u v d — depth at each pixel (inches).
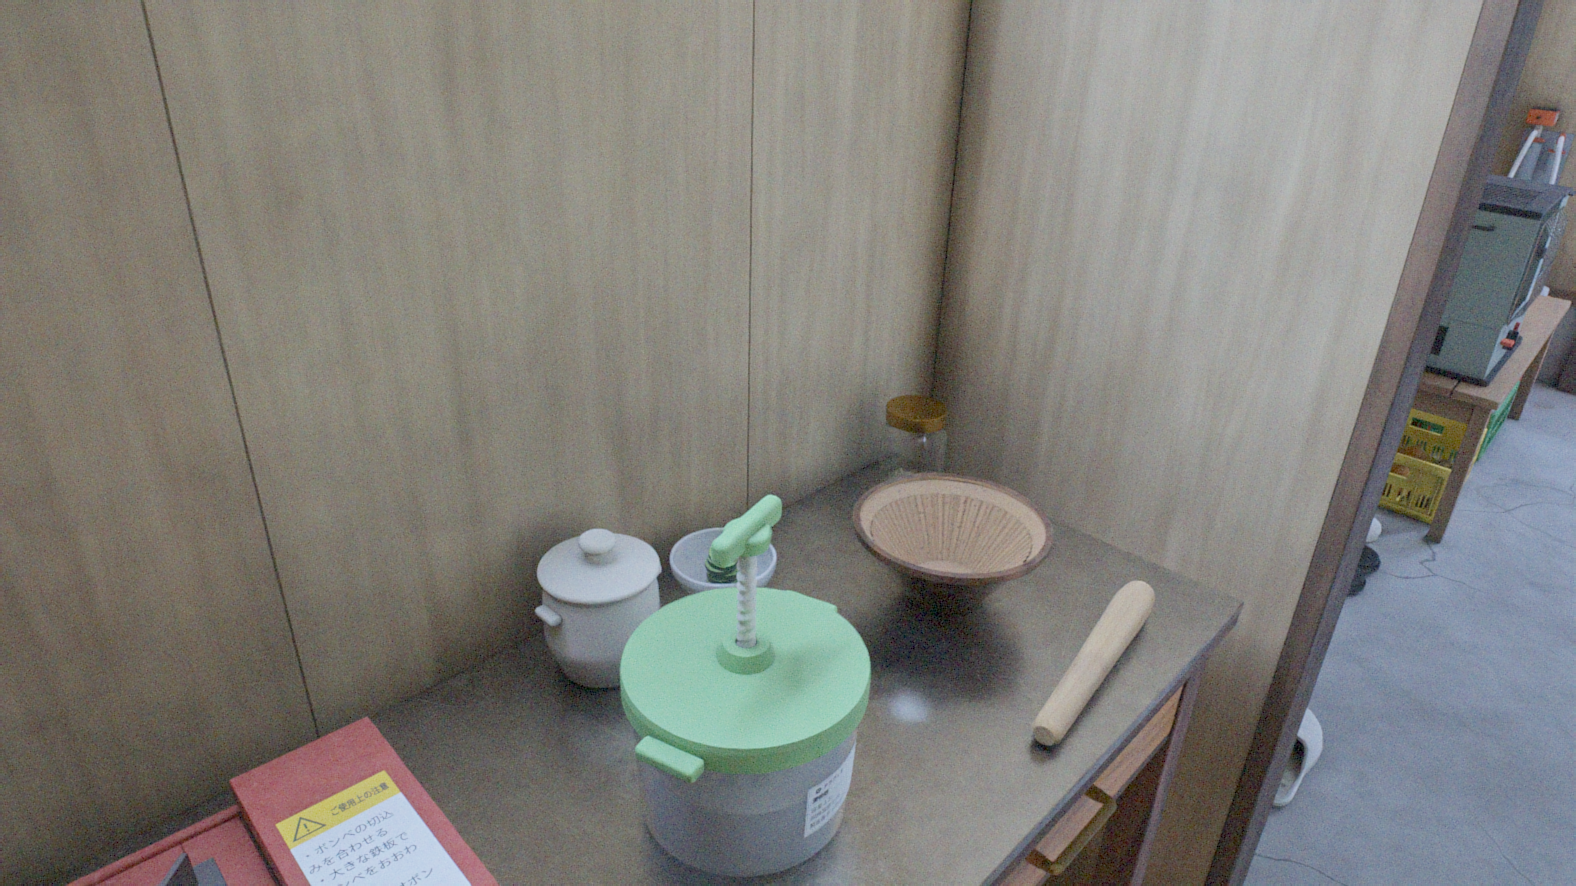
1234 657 44.23
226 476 26.51
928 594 37.29
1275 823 70.66
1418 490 109.39
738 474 42.44
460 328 30.27
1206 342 40.68
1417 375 38.21
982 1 42.87
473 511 32.92
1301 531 40.32
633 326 35.34
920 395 46.87
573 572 32.81
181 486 25.72
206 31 22.67
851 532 43.81
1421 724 80.31
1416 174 33.57
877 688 34.62
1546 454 126.66
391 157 26.92
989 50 43.38
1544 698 83.50
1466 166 32.35
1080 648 36.94
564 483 35.44
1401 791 73.64
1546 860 67.94
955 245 47.88
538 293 31.93
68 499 23.82
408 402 29.81
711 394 39.52
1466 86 31.65
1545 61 136.95
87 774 26.32
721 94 34.70
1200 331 40.71
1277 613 42.15
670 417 38.26
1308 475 39.42
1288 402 39.09
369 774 25.15
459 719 32.57
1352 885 65.90
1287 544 40.91
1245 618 43.27
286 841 23.13
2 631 23.67
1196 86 37.78
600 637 32.60
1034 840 29.75
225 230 24.44
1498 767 76.04
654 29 31.75
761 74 35.75
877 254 44.40
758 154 36.99
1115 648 35.33
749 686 26.54
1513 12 30.18
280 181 25.01
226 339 25.34
